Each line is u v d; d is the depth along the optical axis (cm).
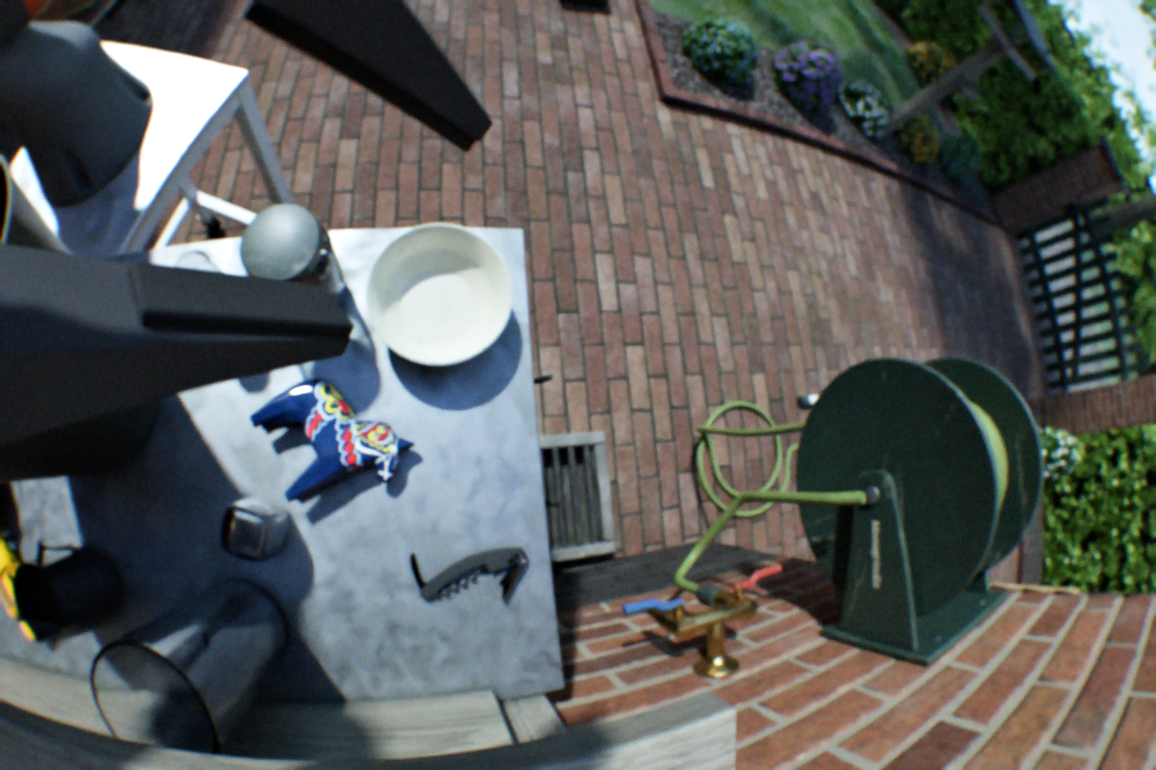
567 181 152.7
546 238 146.9
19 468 17.5
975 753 23.8
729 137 180.8
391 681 40.3
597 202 154.8
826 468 64.4
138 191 43.1
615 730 15.5
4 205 14.3
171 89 45.4
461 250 46.8
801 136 193.4
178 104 45.8
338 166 129.2
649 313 154.3
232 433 39.2
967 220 252.3
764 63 196.6
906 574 47.7
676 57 176.5
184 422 37.5
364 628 40.5
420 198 136.3
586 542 131.7
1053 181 221.2
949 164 237.4
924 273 215.3
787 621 68.9
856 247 196.0
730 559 116.6
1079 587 199.6
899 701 37.4
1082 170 191.9
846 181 203.4
